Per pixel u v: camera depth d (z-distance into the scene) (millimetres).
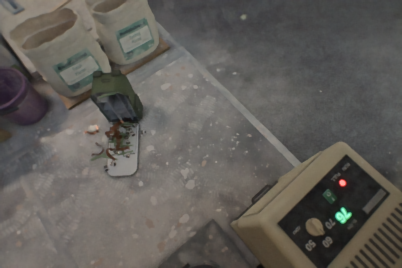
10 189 1225
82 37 1173
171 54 1599
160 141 1348
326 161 652
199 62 1580
